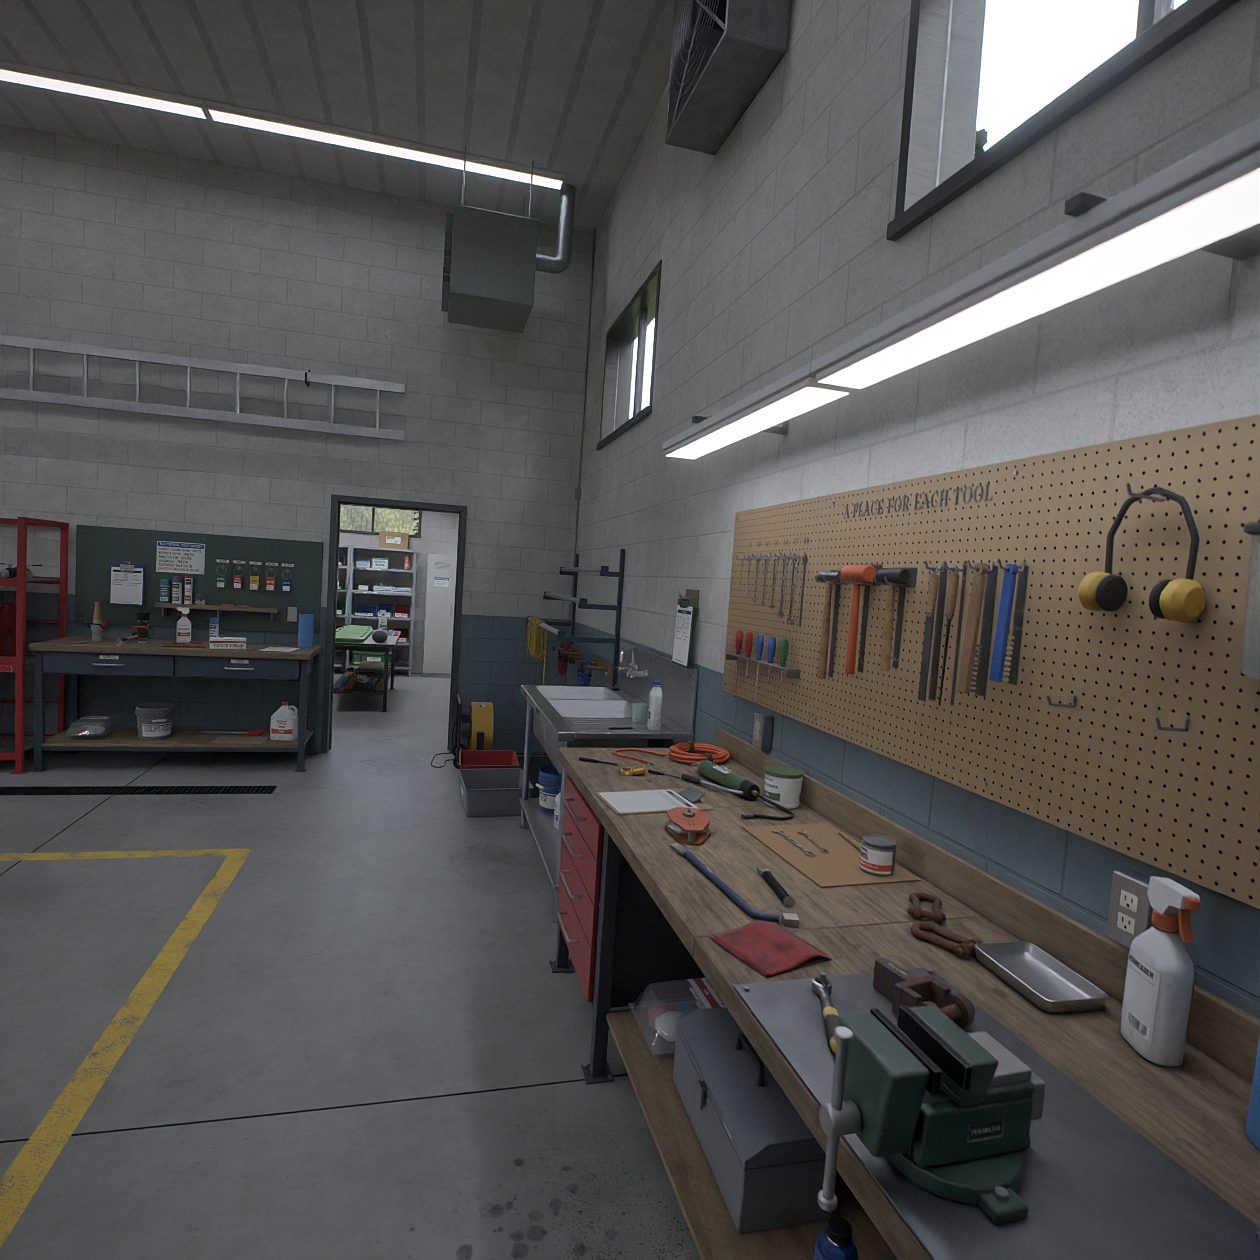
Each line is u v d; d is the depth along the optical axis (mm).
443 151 5211
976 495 1684
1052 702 1451
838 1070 844
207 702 5869
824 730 2279
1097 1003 1239
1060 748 1427
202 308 5634
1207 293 1212
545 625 5367
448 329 6122
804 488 2530
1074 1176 868
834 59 2454
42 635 5529
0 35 4268
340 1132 2026
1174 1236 788
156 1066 2232
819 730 2360
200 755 5776
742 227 3165
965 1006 1153
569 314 6373
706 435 2541
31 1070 2170
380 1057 2354
